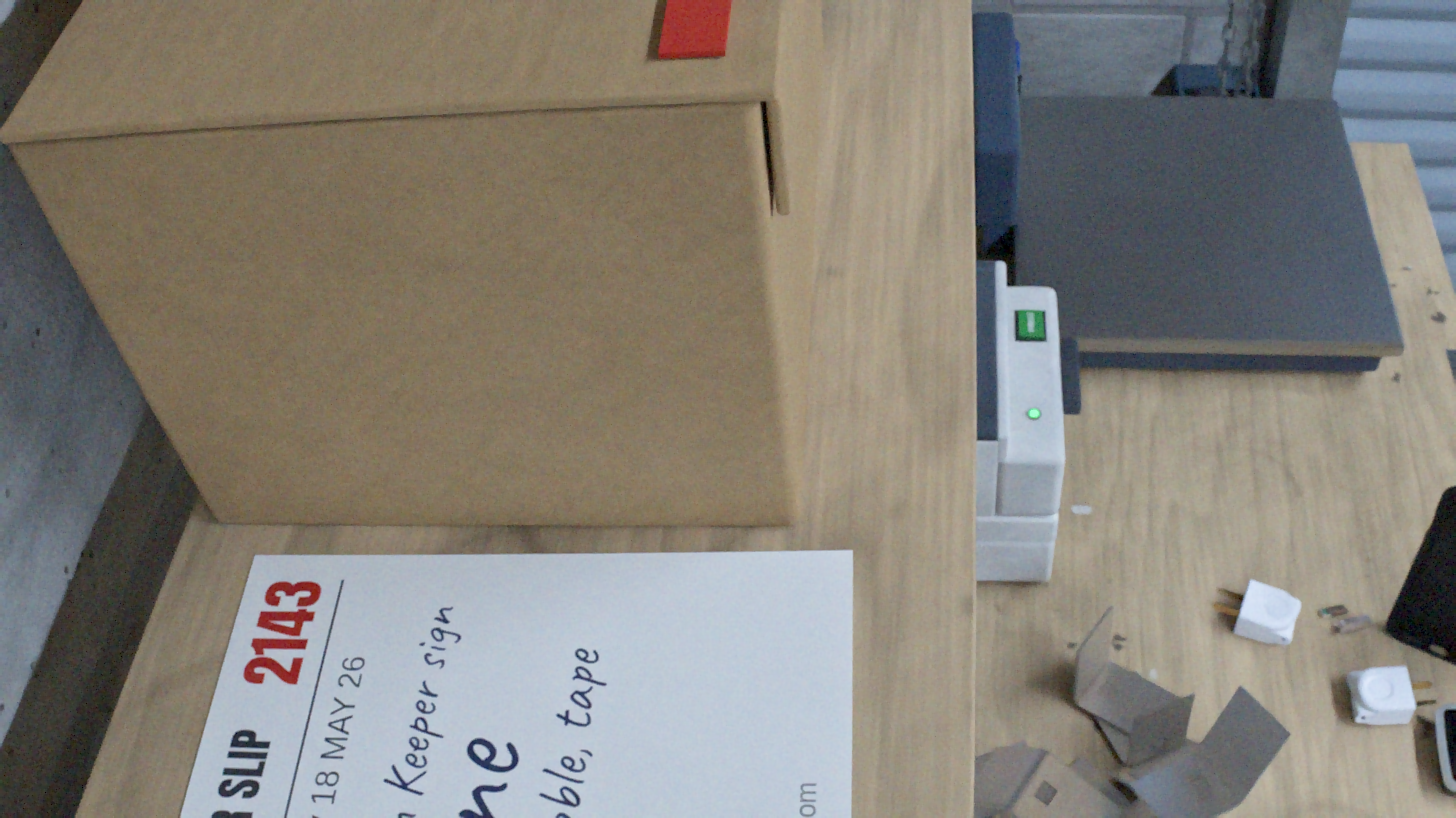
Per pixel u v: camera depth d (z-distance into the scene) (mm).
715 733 320
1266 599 926
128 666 441
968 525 351
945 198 427
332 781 320
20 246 381
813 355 391
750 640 335
